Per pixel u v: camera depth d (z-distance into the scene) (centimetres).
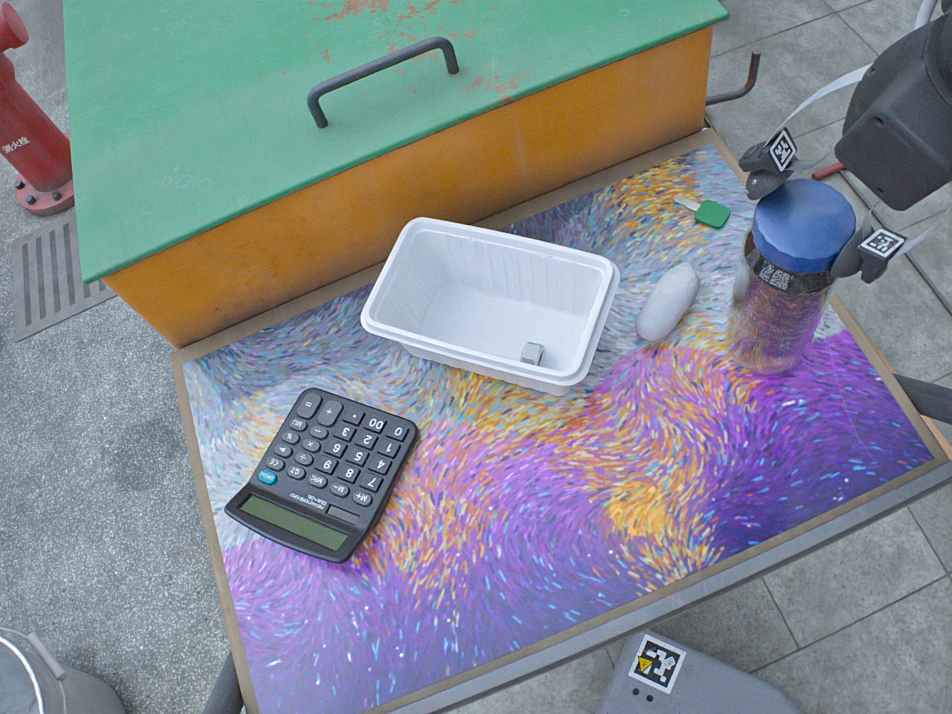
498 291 67.5
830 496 55.2
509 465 60.9
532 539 58.0
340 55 66.2
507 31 63.8
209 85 67.8
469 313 67.8
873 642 108.4
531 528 58.4
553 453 60.7
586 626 54.4
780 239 46.3
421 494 61.2
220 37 70.8
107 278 61.4
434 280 68.6
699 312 63.9
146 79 70.1
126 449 147.1
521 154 67.0
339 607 58.2
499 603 56.2
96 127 68.4
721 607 115.1
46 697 99.7
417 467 62.3
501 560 57.7
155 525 138.6
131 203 62.7
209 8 73.5
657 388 61.6
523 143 65.9
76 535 140.6
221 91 67.1
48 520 143.1
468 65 62.7
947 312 129.2
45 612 134.5
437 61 63.6
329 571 59.6
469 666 54.6
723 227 67.2
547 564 56.9
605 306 57.6
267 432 66.2
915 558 112.4
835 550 115.5
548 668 52.7
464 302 68.4
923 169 27.0
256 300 70.7
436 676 54.7
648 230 68.5
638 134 70.3
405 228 63.5
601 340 64.4
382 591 58.2
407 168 63.5
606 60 60.5
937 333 127.9
